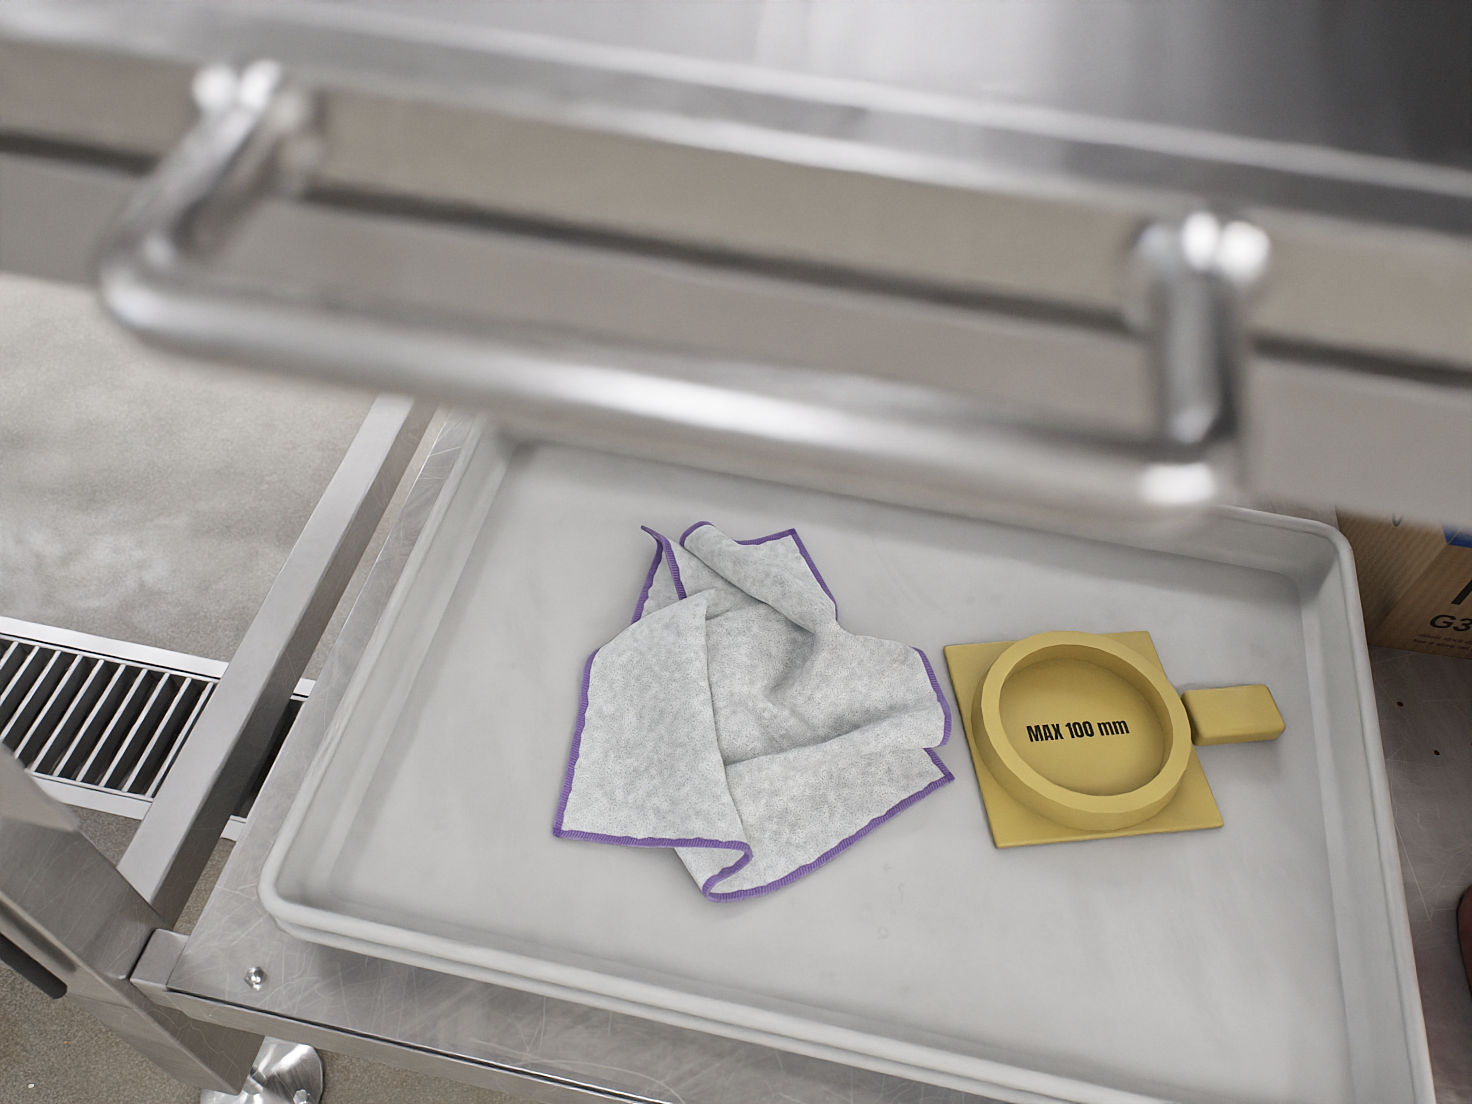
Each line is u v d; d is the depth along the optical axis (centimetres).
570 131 15.8
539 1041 60.8
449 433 86.5
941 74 21.4
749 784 65.1
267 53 16.2
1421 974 64.5
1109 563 77.8
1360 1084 58.2
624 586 75.3
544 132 15.9
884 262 16.4
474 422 79.3
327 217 19.4
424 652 71.7
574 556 76.6
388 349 13.4
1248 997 60.8
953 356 18.9
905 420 12.9
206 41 16.3
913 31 22.3
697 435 13.2
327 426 130.2
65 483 124.0
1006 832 65.3
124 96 16.9
